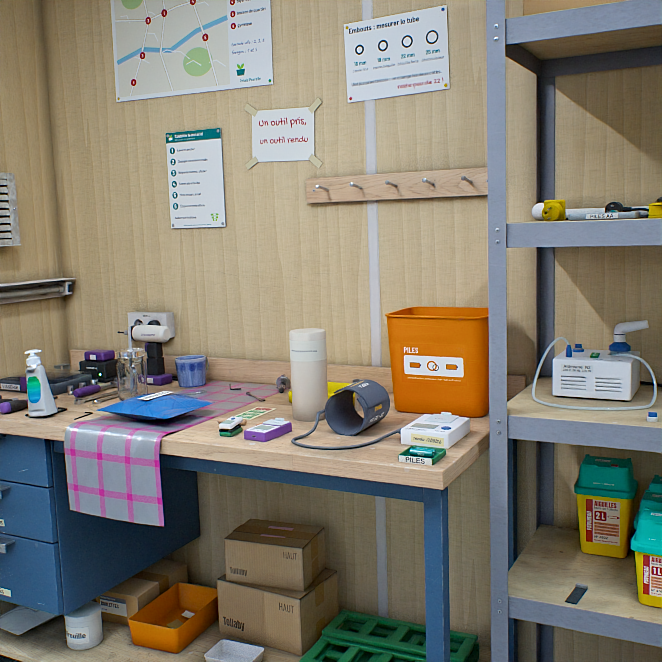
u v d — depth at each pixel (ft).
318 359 6.497
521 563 6.288
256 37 7.745
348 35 7.309
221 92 8.020
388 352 7.557
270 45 7.688
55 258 9.232
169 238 8.557
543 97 6.601
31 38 8.830
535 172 6.718
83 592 7.337
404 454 5.463
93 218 9.006
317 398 6.528
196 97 8.164
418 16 6.989
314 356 6.477
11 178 8.387
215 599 7.986
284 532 7.746
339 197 7.510
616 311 6.568
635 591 5.760
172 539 8.454
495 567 5.765
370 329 7.611
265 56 7.728
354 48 7.299
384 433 6.101
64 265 9.303
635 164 6.355
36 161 8.945
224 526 8.731
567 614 5.582
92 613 7.602
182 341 8.660
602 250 6.555
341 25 7.339
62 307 9.349
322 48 7.455
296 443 5.839
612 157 6.426
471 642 7.022
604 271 6.570
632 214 5.189
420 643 7.396
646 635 5.352
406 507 7.686
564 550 6.503
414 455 5.437
